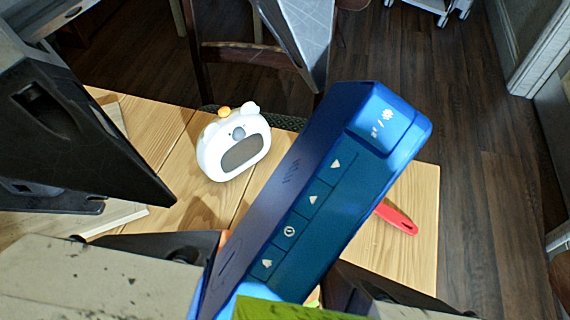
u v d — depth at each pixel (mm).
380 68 1876
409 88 1782
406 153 112
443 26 2098
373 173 113
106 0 2049
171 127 591
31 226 462
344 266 130
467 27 2130
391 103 108
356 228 117
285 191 132
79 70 1842
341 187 113
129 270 75
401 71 1863
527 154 1531
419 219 491
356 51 1964
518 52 1760
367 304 90
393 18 2176
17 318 56
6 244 446
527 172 1472
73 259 74
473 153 1531
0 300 58
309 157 129
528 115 1678
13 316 56
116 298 67
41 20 98
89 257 76
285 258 118
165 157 553
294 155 154
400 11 2227
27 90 90
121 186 115
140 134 581
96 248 79
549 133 1553
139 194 120
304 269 119
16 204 470
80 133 102
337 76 1831
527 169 1482
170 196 126
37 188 462
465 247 1266
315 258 119
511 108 1706
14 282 64
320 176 112
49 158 100
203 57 931
